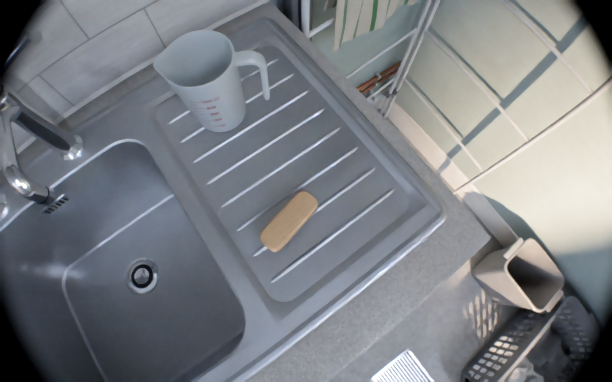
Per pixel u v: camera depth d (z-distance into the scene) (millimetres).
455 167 1297
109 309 588
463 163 1246
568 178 833
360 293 387
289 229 381
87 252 623
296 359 360
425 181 438
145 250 631
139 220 652
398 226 414
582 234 884
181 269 619
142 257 626
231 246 405
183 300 599
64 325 537
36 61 364
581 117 694
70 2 336
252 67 508
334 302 379
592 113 657
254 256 405
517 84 818
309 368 357
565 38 613
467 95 1013
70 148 430
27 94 391
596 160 714
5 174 256
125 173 522
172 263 623
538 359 1070
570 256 980
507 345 1145
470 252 404
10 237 431
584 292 989
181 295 602
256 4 550
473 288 1240
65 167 438
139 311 589
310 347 365
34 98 406
